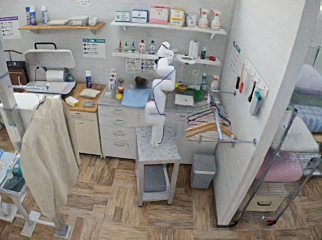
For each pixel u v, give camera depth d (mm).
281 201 2009
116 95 2402
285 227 2149
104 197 2401
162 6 2190
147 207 2343
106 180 2598
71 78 2881
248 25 1816
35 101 1266
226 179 2109
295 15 1053
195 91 2587
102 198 2388
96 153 2804
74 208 2243
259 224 2196
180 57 2189
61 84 2586
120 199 2400
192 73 2729
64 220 2110
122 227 2124
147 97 2445
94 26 2276
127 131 2561
